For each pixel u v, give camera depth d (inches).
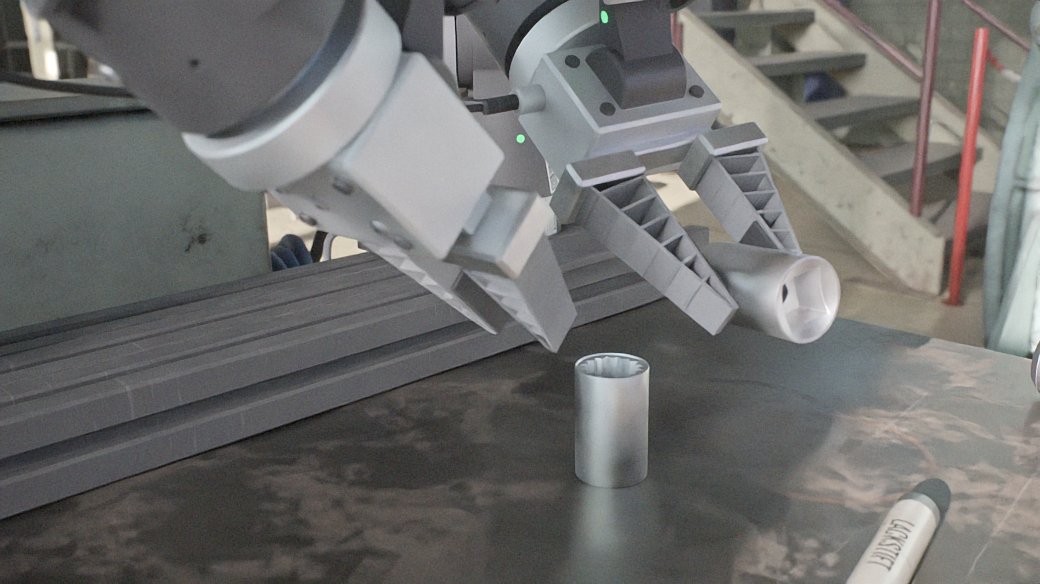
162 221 26.03
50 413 15.12
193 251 26.81
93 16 8.20
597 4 15.33
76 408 15.38
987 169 174.04
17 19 682.22
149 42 8.41
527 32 15.92
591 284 23.25
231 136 9.61
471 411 18.63
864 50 185.57
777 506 14.90
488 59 22.07
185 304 20.27
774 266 13.13
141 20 8.24
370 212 10.40
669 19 14.96
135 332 18.57
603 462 15.46
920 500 13.75
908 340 21.89
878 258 146.67
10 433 14.77
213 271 27.34
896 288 144.99
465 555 13.77
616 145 14.84
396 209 10.05
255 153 9.42
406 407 18.89
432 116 10.15
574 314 13.52
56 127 23.73
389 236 10.85
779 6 196.21
